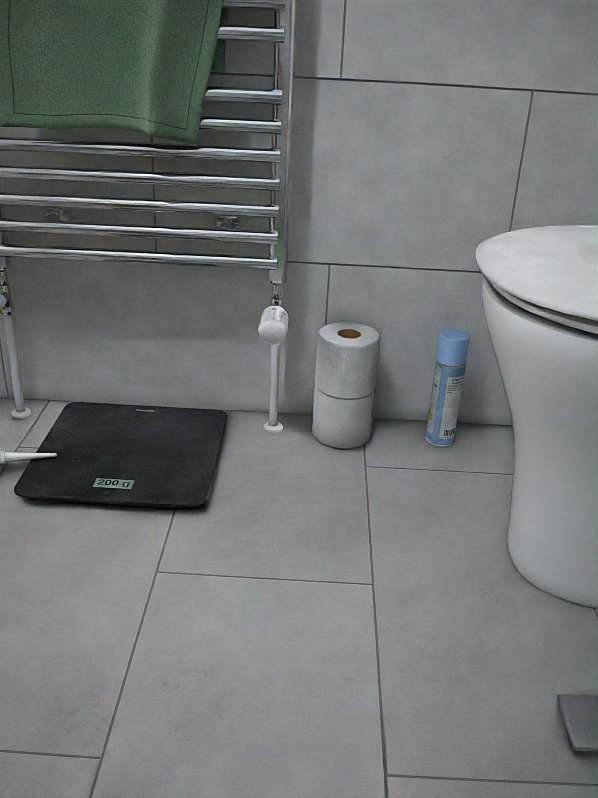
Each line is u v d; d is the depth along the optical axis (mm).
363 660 962
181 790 794
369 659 964
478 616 1038
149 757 827
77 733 849
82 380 1482
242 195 1309
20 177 1223
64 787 790
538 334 867
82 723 861
